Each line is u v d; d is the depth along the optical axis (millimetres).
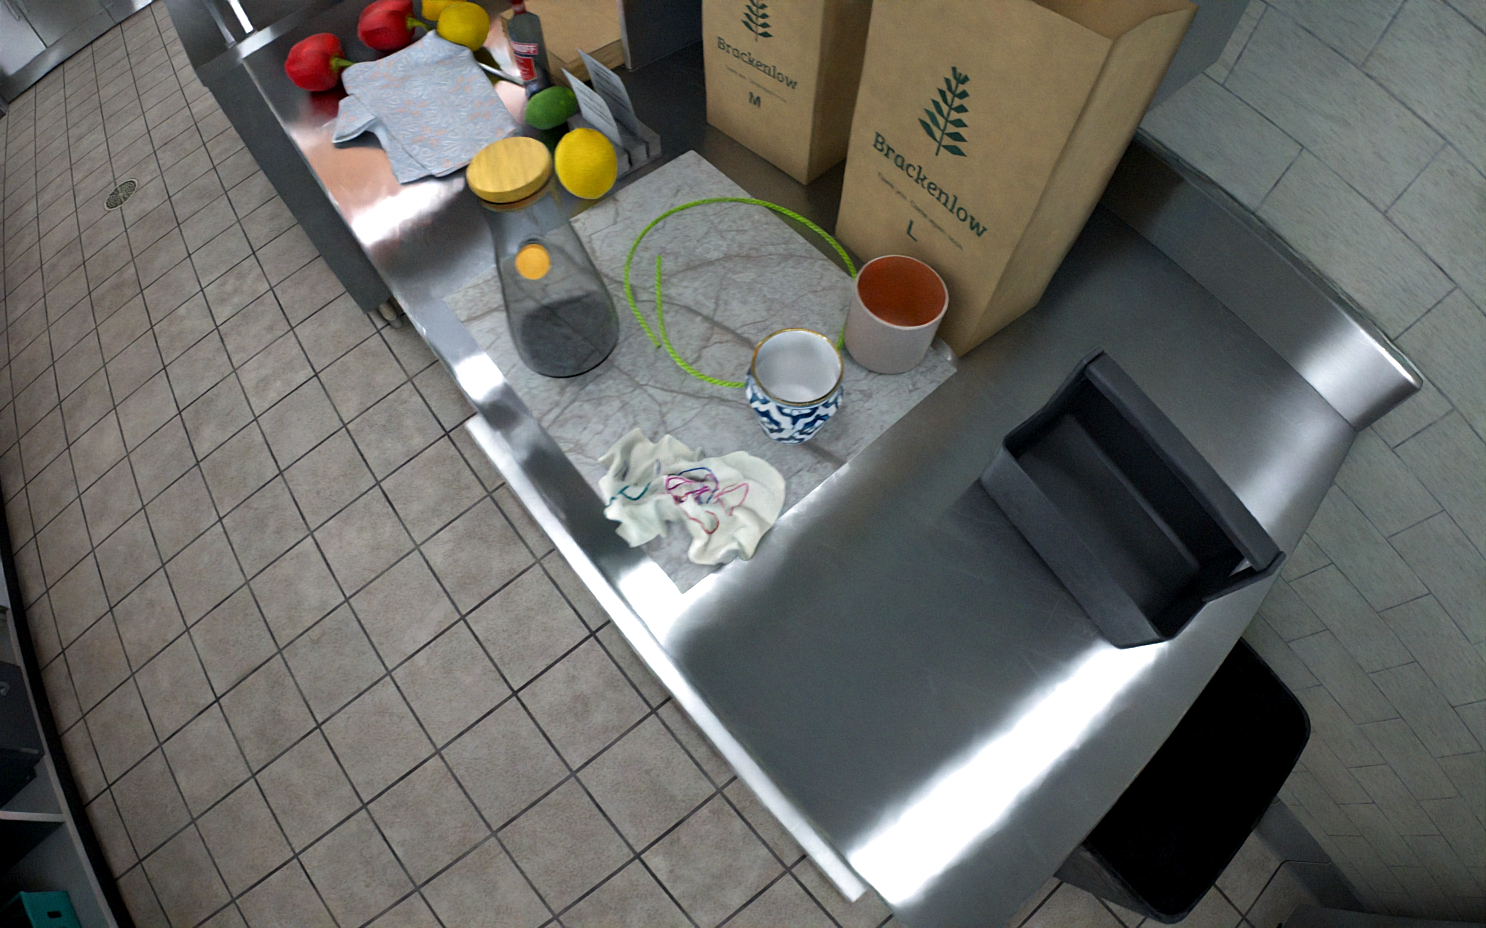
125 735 1296
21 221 2131
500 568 1482
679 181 732
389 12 823
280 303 1830
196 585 1464
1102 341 635
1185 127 604
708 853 1226
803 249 686
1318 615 796
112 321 1841
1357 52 410
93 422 1676
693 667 515
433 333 653
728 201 715
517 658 1397
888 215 600
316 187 1266
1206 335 638
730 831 1244
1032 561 543
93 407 1699
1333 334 556
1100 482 567
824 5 530
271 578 1473
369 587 1465
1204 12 401
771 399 519
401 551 1501
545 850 1229
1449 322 464
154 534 1521
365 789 1273
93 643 1391
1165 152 620
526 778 1291
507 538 1512
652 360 632
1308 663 854
